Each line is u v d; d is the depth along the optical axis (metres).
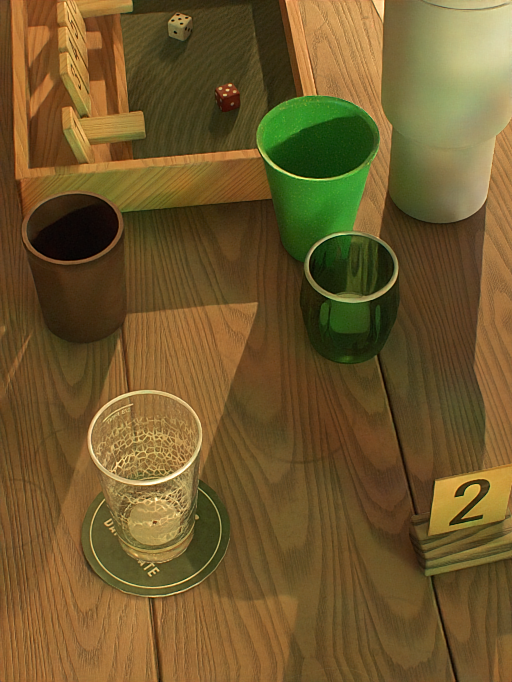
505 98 1.065
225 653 0.938
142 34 1.283
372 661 0.933
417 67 1.035
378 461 1.024
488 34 1.003
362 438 1.036
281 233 1.124
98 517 0.998
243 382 1.067
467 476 0.919
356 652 0.937
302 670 0.930
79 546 0.986
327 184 1.047
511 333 1.091
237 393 1.061
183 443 0.950
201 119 1.218
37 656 0.938
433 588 0.971
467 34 1.001
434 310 1.105
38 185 1.136
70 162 1.192
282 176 1.053
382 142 1.213
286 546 0.984
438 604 0.960
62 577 0.972
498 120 1.078
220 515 0.998
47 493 1.012
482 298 1.111
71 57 1.185
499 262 1.133
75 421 1.048
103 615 0.955
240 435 1.039
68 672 0.931
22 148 1.149
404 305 1.108
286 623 0.950
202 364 1.077
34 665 0.935
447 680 0.925
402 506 1.002
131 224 1.161
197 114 1.222
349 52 1.280
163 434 0.956
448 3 0.983
